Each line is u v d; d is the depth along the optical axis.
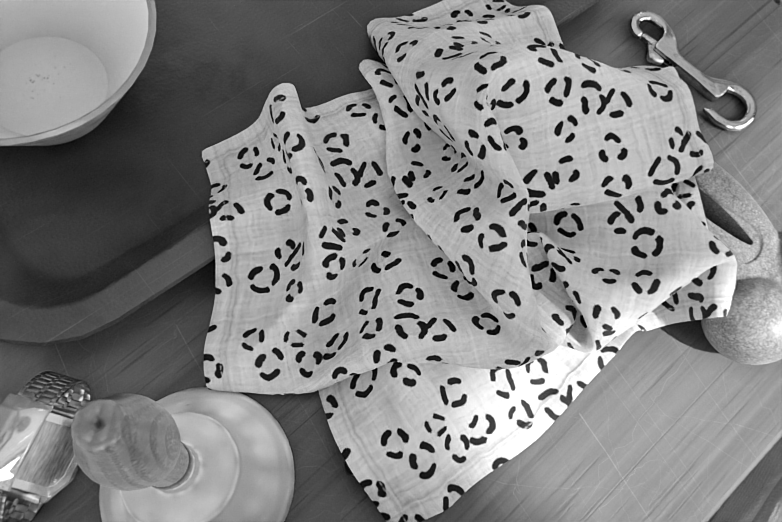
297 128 0.355
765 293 0.350
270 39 0.423
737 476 0.359
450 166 0.374
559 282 0.373
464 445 0.342
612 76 0.349
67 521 0.330
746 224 0.370
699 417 0.368
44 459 0.330
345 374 0.343
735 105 0.435
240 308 0.361
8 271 0.357
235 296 0.363
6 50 0.399
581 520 0.346
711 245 0.346
